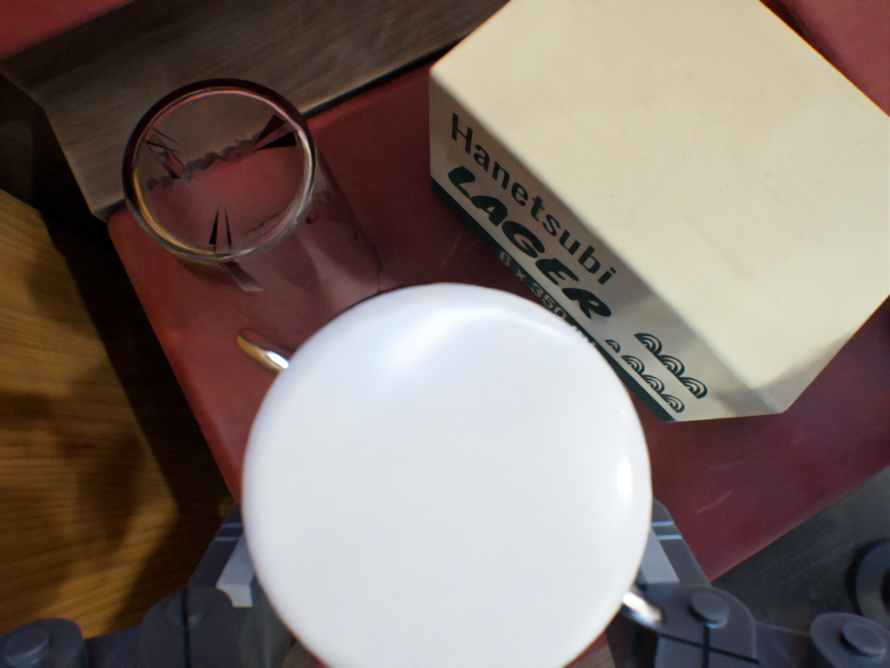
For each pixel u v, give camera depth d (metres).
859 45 0.345
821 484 0.349
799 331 0.235
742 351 0.232
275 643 0.098
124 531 0.369
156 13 0.357
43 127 0.419
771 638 0.085
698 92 0.251
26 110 0.399
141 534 0.385
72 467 0.351
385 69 0.390
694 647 0.077
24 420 0.330
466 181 0.308
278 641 0.099
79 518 0.333
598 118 0.247
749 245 0.240
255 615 0.091
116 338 0.503
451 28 0.397
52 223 0.496
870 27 0.347
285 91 0.384
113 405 0.438
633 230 0.239
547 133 0.245
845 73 0.343
